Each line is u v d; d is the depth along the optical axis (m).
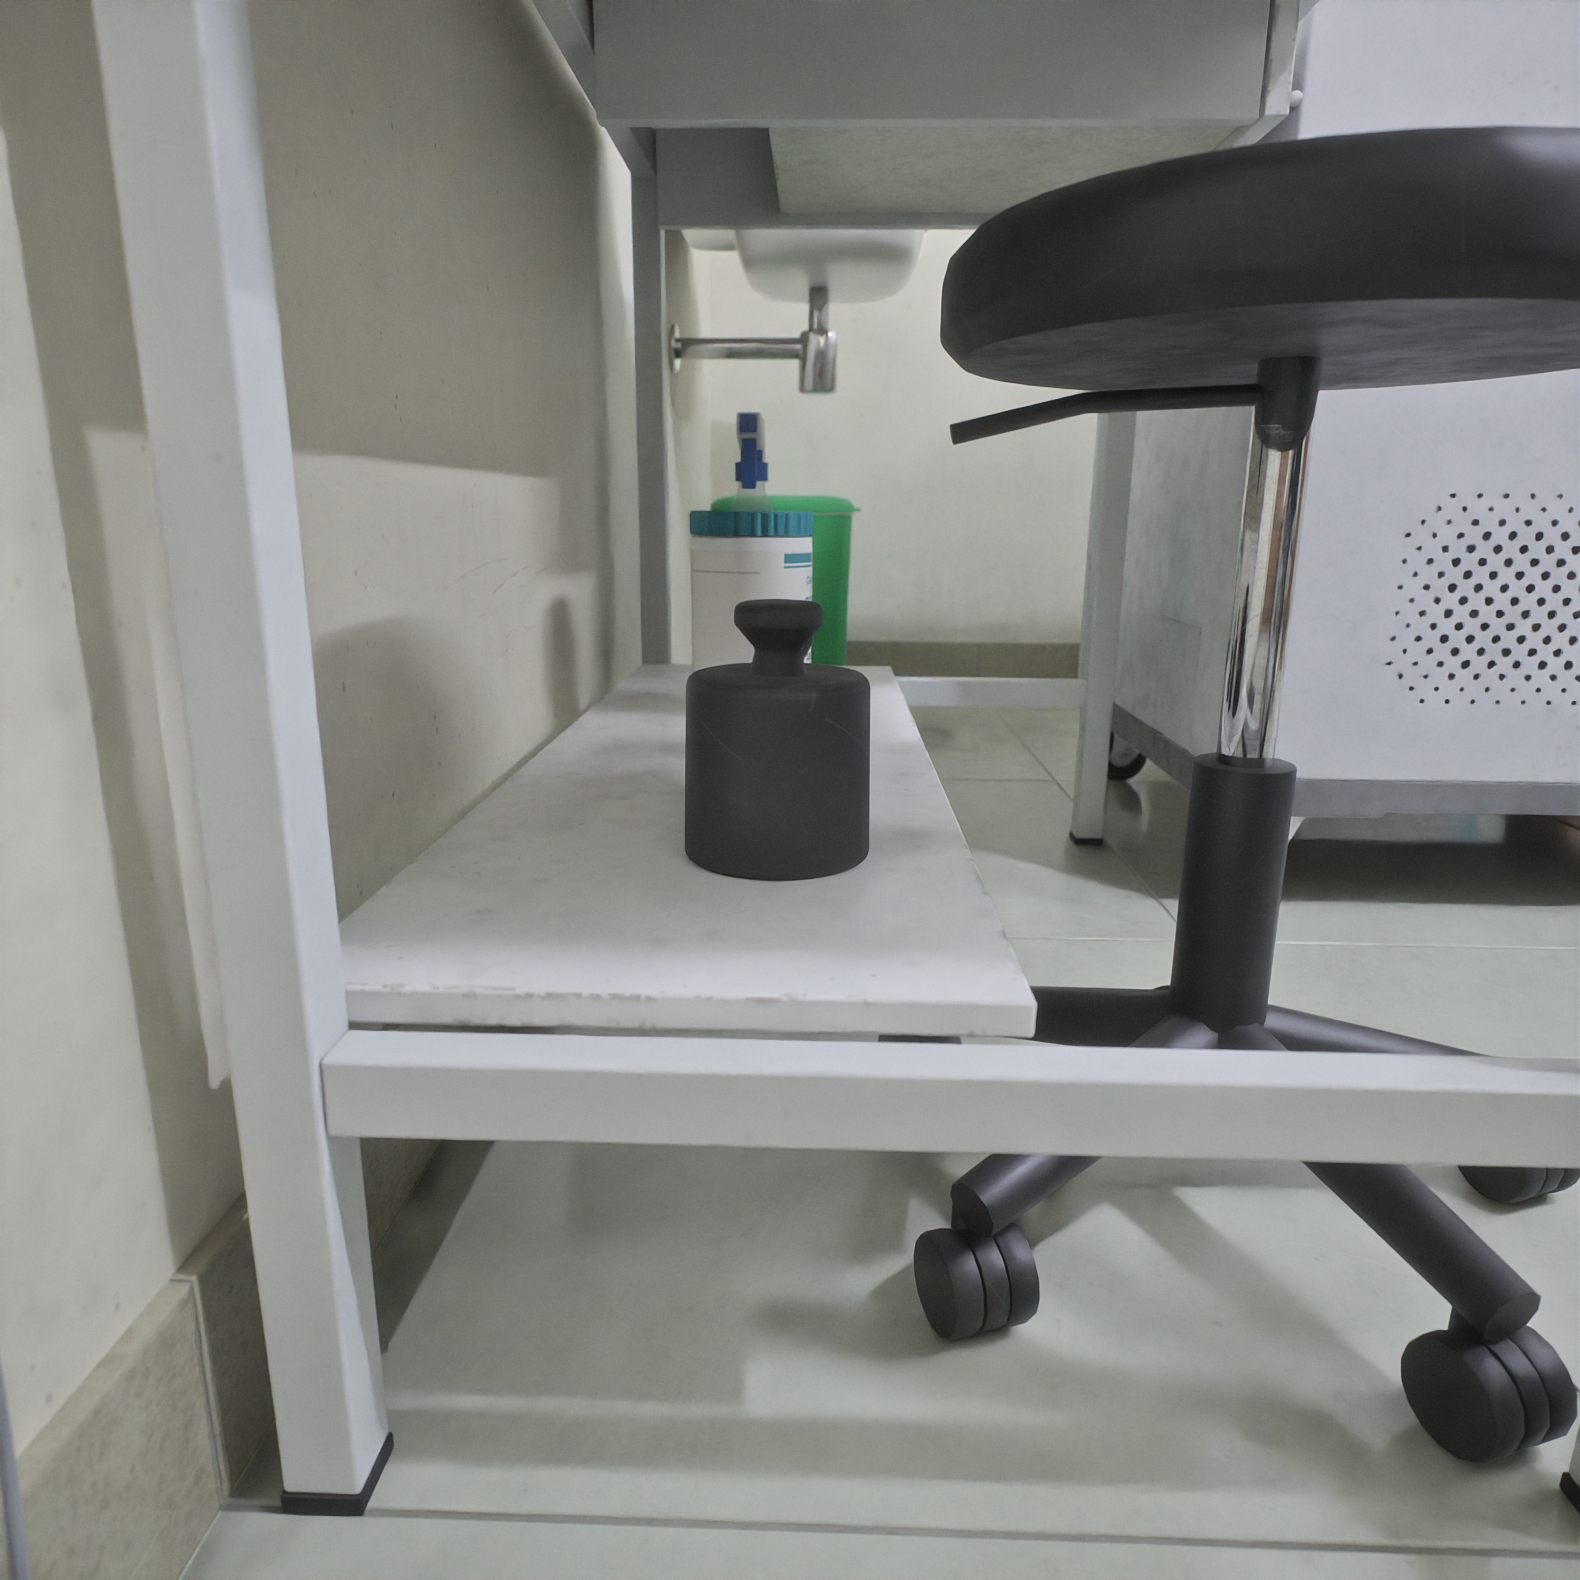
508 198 0.804
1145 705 1.280
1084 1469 0.441
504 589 0.810
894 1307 0.530
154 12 0.296
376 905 0.479
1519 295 0.365
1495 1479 0.438
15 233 0.316
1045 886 1.126
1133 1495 0.430
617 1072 0.373
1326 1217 0.601
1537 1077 0.371
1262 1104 0.368
